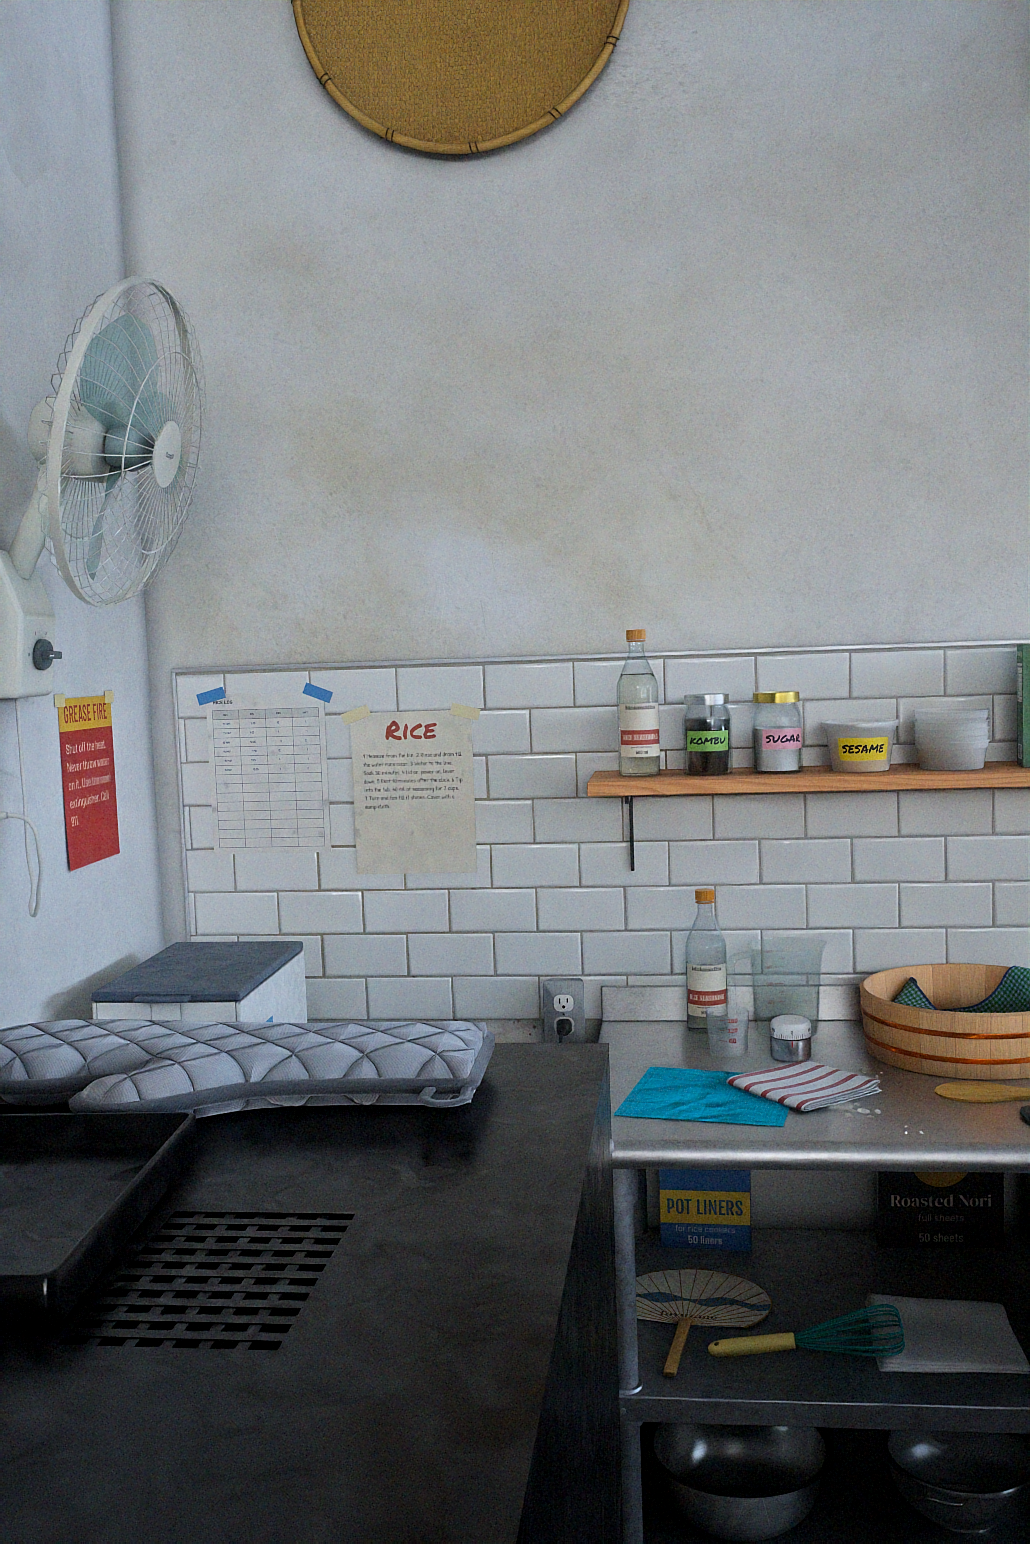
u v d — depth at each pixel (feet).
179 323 6.608
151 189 8.032
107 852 7.633
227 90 7.929
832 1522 7.116
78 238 7.470
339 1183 1.876
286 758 8.218
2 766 6.503
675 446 7.823
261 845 8.285
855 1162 6.017
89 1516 1.168
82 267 7.511
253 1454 1.250
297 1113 2.166
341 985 8.326
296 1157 1.978
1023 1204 7.806
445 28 7.738
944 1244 7.756
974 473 7.651
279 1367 1.400
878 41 7.502
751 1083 6.758
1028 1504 7.205
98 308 5.763
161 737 8.329
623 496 7.882
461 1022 2.322
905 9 7.471
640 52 7.646
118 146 8.031
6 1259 1.651
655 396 7.811
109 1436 1.287
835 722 7.416
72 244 7.394
